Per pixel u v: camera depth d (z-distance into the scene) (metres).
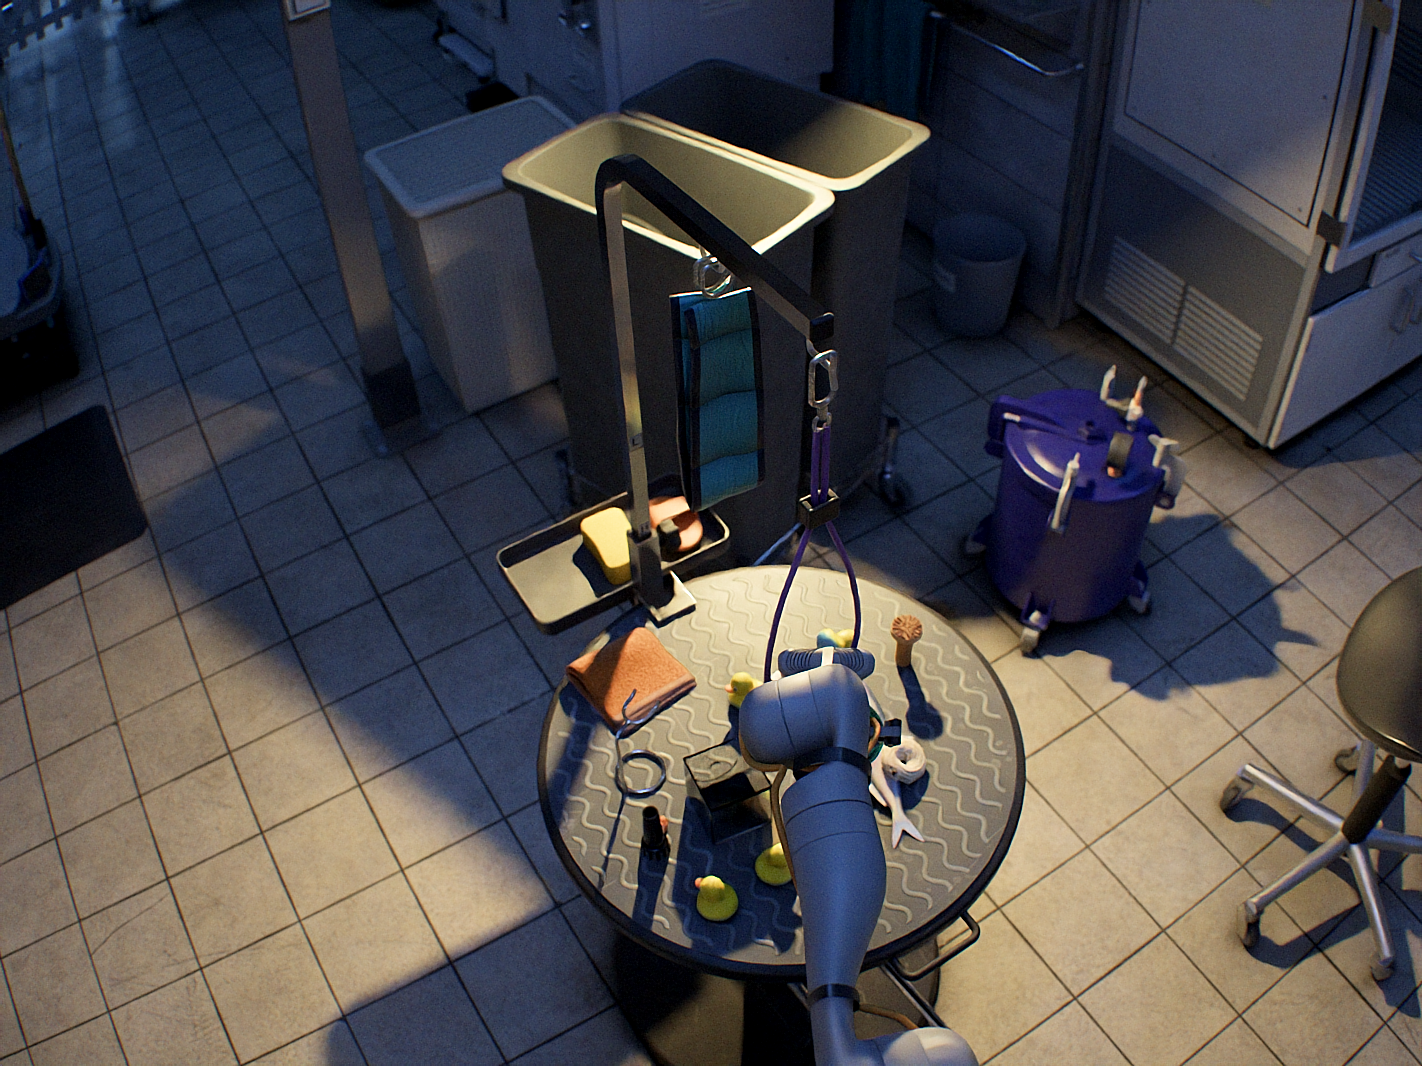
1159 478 2.125
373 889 2.038
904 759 1.454
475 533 2.613
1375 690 1.616
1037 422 2.200
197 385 3.009
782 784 1.453
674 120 2.225
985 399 2.868
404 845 2.099
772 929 1.324
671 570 1.743
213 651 2.405
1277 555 2.508
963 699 1.529
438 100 4.055
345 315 3.182
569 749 1.494
